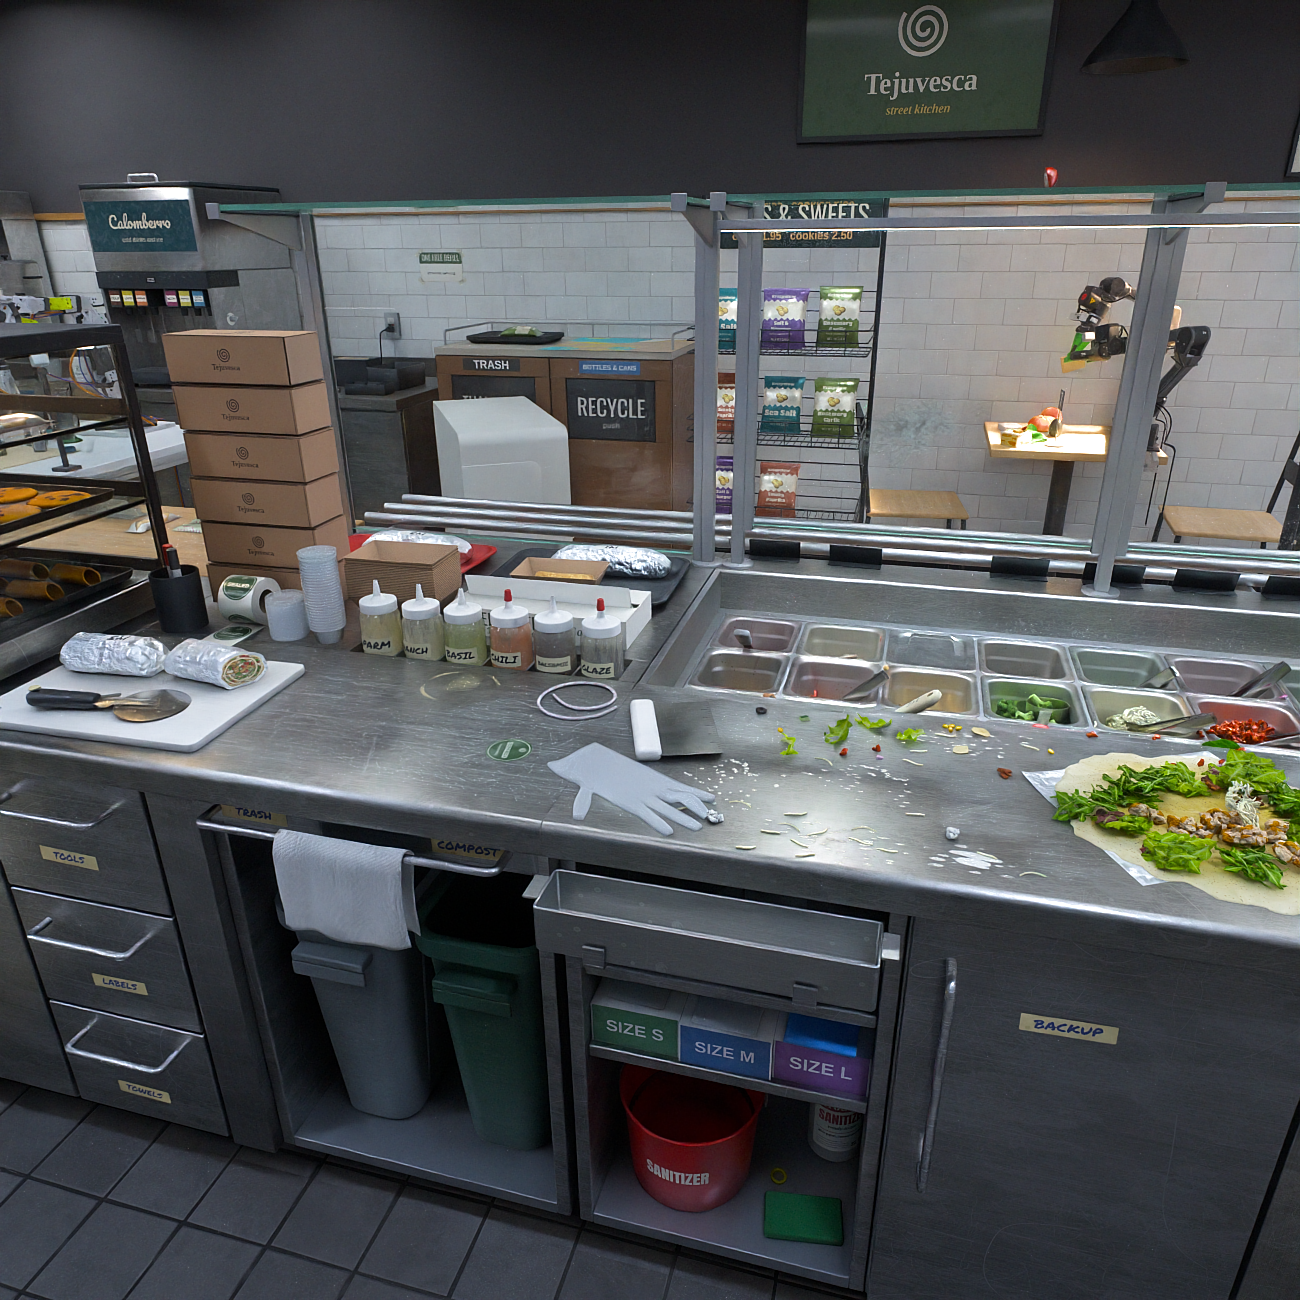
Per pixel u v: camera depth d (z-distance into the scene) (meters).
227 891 1.366
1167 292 1.582
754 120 3.896
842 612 1.915
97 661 1.440
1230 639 1.738
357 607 1.762
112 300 4.244
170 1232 1.528
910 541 2.075
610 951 1.040
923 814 1.109
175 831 1.311
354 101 4.291
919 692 1.699
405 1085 1.540
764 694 1.568
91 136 4.692
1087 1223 1.146
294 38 4.255
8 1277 1.464
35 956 1.506
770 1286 1.442
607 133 4.063
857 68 3.710
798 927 1.048
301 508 1.663
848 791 1.161
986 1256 1.211
